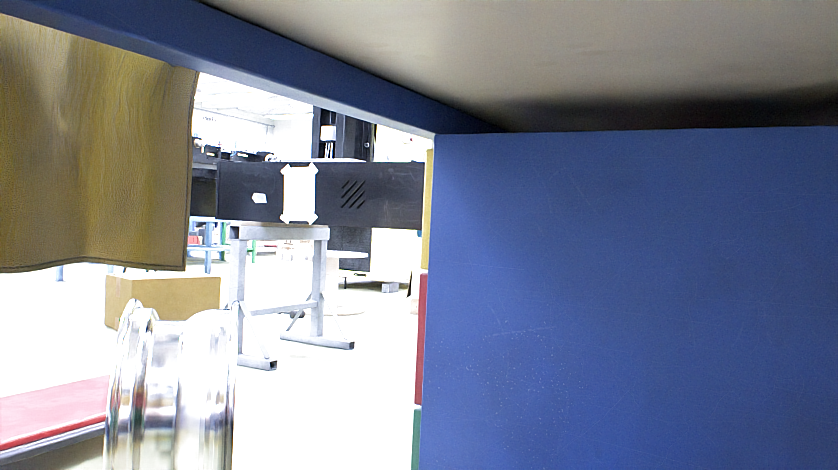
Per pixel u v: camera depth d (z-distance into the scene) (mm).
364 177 2533
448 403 735
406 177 2446
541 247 686
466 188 726
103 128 483
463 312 727
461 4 428
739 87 626
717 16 428
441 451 739
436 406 742
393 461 1690
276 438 1822
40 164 425
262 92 10007
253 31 485
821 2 394
